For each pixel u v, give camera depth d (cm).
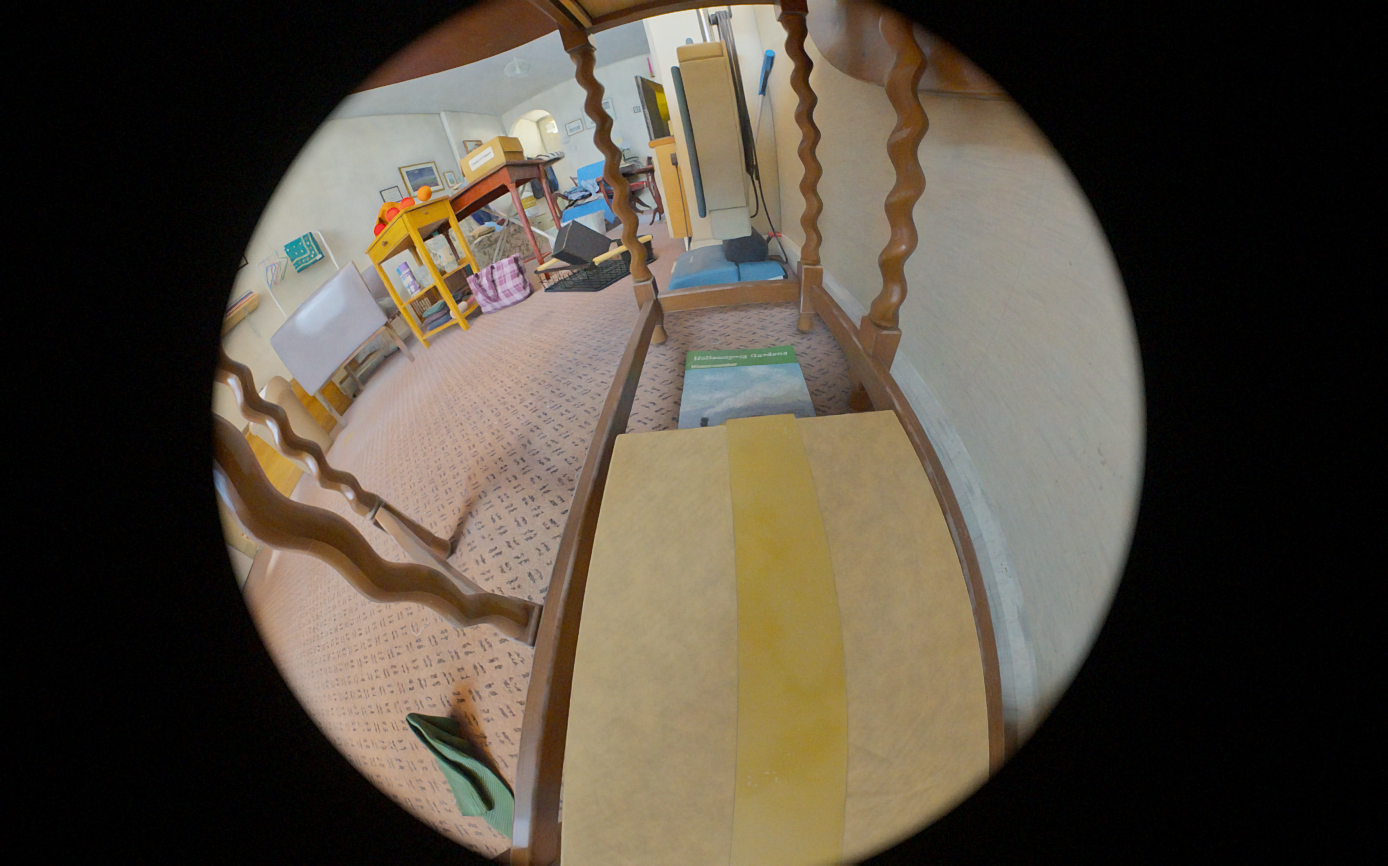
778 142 59.5
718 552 13.2
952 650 6.6
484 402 60.4
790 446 16.4
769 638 9.9
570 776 6.0
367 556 6.7
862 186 30.0
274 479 56.3
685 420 42.2
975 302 16.6
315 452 14.4
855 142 25.8
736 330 58.3
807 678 8.3
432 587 9.9
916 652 7.3
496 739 15.4
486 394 62.9
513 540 33.9
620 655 10.4
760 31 29.1
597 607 12.1
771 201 78.7
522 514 36.7
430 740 10.8
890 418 16.2
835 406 39.3
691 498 15.5
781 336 54.0
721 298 49.8
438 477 45.7
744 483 15.4
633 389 36.5
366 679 16.5
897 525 11.7
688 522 14.6
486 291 111.5
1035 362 10.7
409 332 203.5
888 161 21.2
